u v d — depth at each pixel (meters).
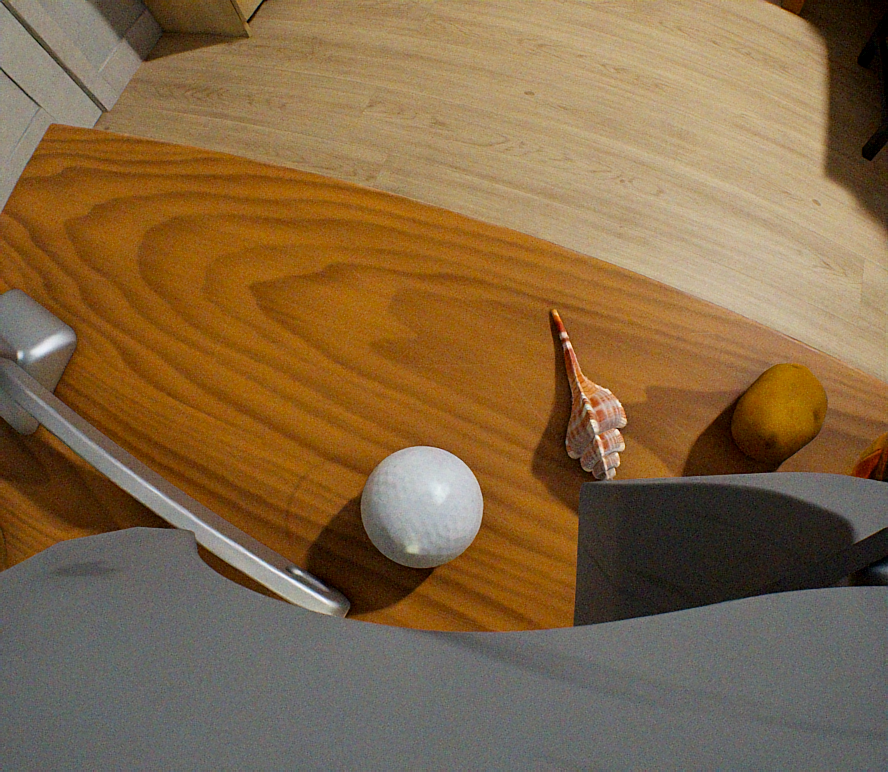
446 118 1.267
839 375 0.219
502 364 0.238
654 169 1.185
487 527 0.226
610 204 1.179
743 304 1.103
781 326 1.084
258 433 0.245
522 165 1.220
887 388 0.215
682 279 1.129
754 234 1.129
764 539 0.060
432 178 1.237
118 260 0.273
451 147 1.248
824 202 1.124
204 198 0.273
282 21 1.404
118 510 0.245
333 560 0.230
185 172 0.278
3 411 0.248
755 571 0.061
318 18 1.389
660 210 1.164
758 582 0.060
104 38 1.276
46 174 0.295
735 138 1.180
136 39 1.379
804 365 0.223
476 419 0.235
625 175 1.189
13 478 0.256
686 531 0.074
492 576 0.222
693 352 0.230
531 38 1.294
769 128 1.177
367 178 1.256
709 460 0.221
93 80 1.304
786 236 1.120
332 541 0.232
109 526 0.244
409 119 1.277
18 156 1.188
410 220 0.256
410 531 0.189
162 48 1.451
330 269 0.256
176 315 0.261
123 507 0.245
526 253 0.247
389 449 0.237
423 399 0.239
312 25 1.385
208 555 0.236
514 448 0.231
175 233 0.271
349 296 0.252
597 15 1.293
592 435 0.211
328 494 0.236
